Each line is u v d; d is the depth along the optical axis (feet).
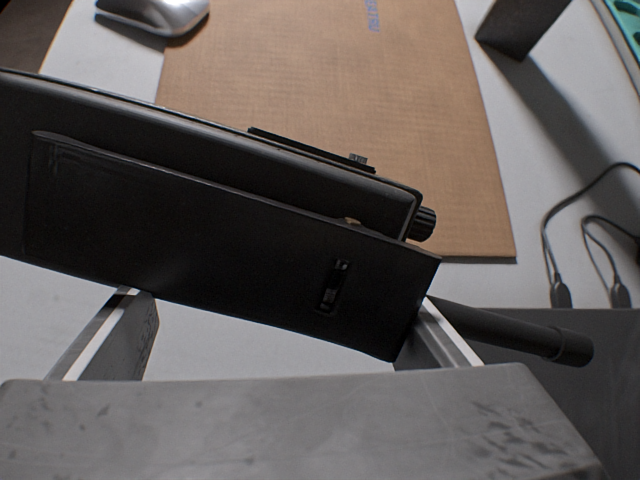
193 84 0.927
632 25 1.332
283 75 0.980
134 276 0.306
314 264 0.309
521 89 1.142
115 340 0.277
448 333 0.298
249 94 0.943
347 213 0.360
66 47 0.921
